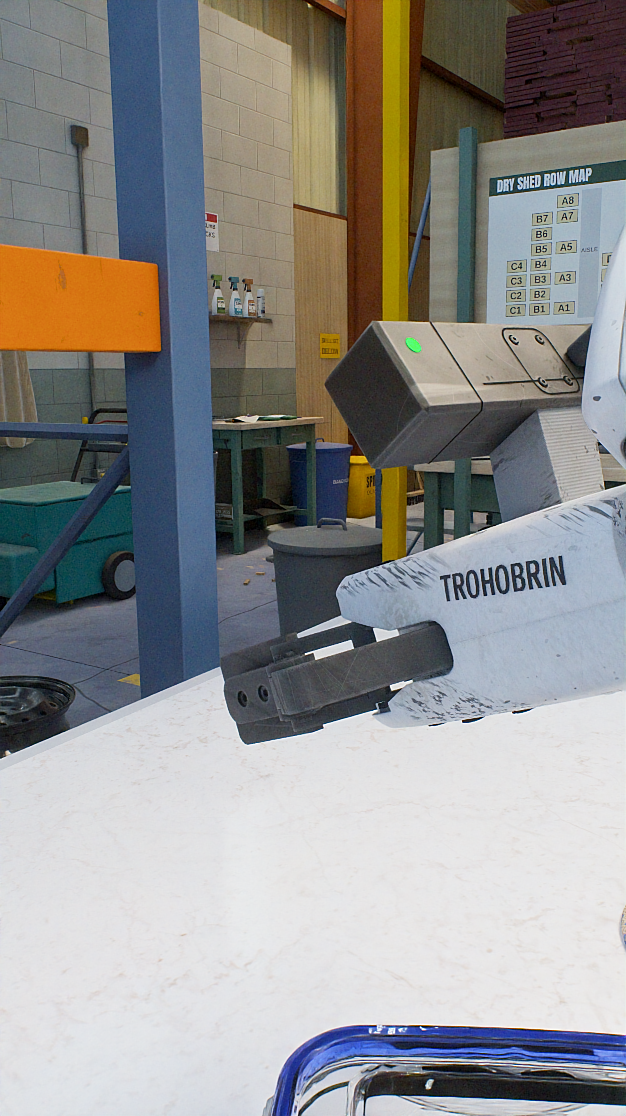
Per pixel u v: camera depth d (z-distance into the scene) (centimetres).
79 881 58.4
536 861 60.1
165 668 117.8
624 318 17.3
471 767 74.5
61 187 536.3
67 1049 43.9
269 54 680.6
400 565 25.8
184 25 105.6
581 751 77.3
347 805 68.2
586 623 21.9
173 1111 40.1
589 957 50.2
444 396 23.1
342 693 24.2
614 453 17.8
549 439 26.0
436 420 23.2
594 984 48.0
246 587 521.3
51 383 543.4
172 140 105.7
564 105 482.7
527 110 494.2
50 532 456.3
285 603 341.4
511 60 494.5
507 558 23.1
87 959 50.6
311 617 334.6
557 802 68.2
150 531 115.4
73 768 75.3
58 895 56.9
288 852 61.6
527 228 264.8
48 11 517.8
